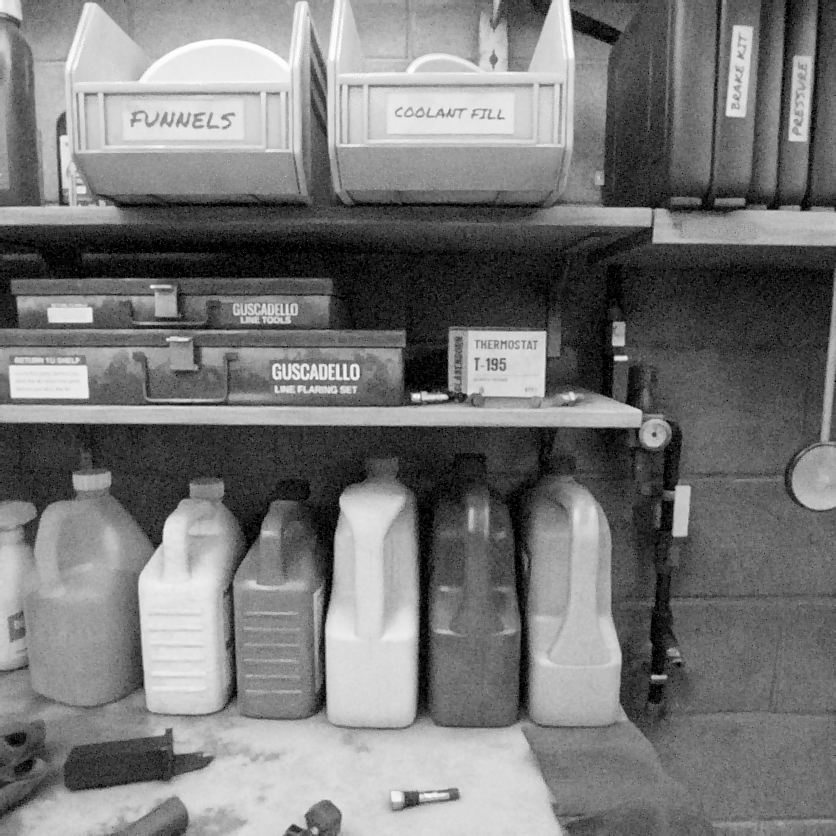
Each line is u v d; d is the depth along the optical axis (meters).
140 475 1.027
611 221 0.673
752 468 1.016
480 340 0.809
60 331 0.698
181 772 0.725
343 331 0.702
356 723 0.811
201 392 0.711
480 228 0.700
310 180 0.643
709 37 0.624
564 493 0.829
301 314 0.722
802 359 0.992
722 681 1.066
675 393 1.001
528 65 0.936
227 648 0.854
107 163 0.590
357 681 0.803
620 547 1.035
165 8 0.929
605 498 1.025
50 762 0.738
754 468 1.016
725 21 0.622
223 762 0.747
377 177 0.591
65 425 0.955
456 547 0.845
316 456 1.019
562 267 0.921
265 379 0.710
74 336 0.699
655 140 0.682
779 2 0.651
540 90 0.555
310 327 0.724
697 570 1.039
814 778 1.090
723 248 0.715
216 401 0.707
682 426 1.008
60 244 0.848
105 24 0.625
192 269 0.980
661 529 0.986
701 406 1.003
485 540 0.781
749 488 1.020
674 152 0.644
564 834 0.642
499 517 0.862
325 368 0.709
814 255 0.767
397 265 0.977
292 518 0.866
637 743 0.776
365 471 0.936
